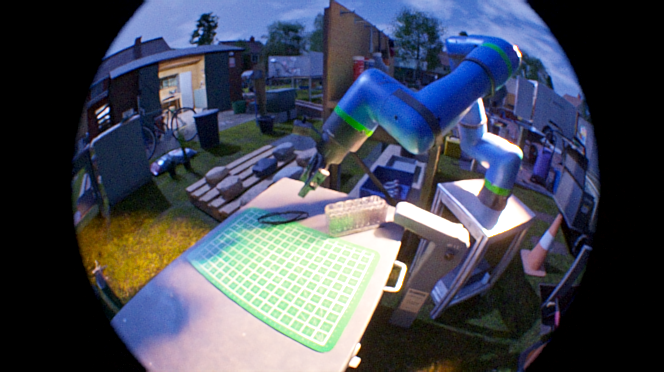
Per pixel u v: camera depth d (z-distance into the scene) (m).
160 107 4.007
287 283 0.444
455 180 2.160
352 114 0.443
